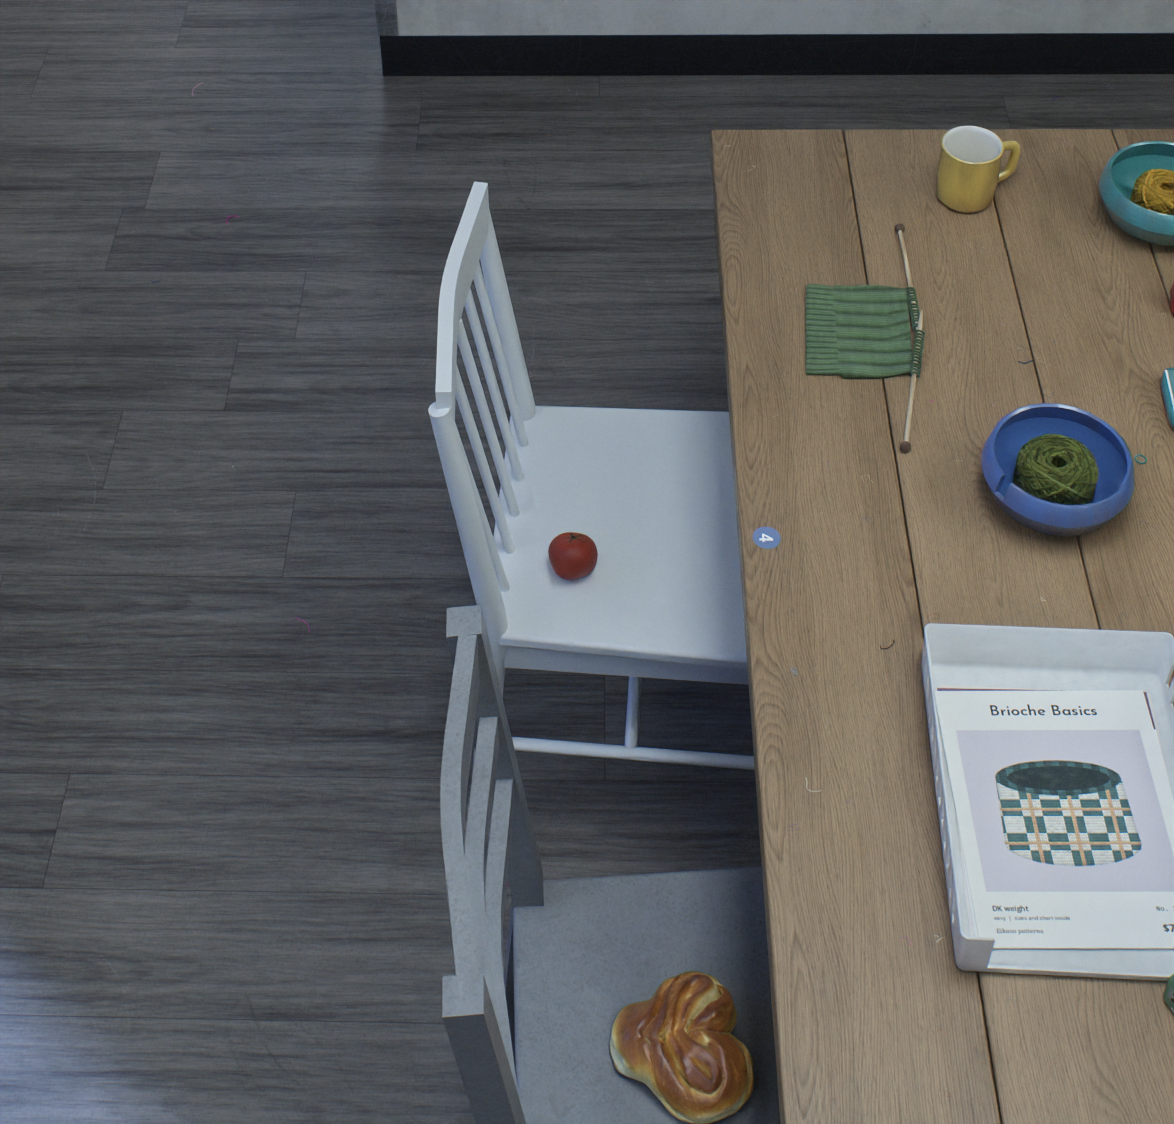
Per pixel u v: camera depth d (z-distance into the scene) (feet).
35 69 13.684
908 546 7.063
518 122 13.049
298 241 12.169
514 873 6.895
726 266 8.261
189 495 10.561
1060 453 7.111
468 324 11.541
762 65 13.339
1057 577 6.929
